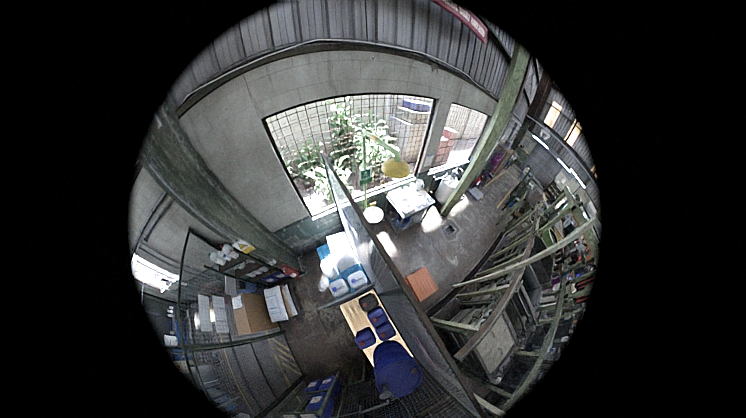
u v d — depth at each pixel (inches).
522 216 83.79
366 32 16.55
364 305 69.65
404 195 95.36
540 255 23.76
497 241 110.04
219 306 34.81
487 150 58.82
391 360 41.06
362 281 78.85
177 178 12.11
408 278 78.16
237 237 39.90
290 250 95.77
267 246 65.64
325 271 87.19
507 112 32.60
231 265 47.76
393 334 60.55
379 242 28.30
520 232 89.74
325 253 110.80
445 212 123.39
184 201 16.42
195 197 19.51
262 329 54.87
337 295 74.39
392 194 95.96
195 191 21.48
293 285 93.51
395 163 37.78
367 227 30.33
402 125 139.41
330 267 88.78
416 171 99.46
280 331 69.12
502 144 125.24
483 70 33.38
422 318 19.60
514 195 120.47
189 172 18.33
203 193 25.50
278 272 82.00
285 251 88.98
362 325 79.90
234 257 48.76
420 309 20.58
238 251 43.85
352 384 35.53
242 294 58.33
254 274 70.58
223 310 35.80
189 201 18.26
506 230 108.75
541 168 154.13
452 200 107.70
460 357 24.78
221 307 35.64
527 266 57.06
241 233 45.17
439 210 133.88
